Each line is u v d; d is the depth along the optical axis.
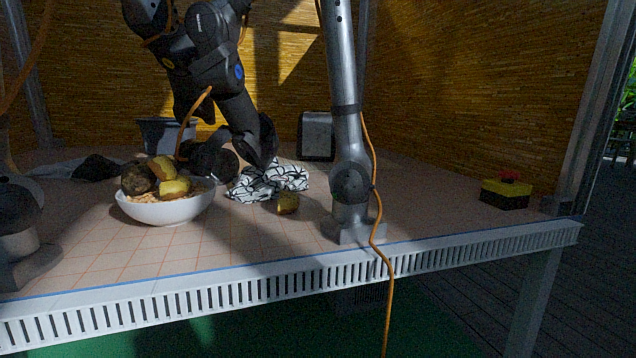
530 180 0.688
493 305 1.363
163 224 0.468
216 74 0.450
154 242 0.435
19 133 1.046
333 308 0.969
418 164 1.023
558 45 0.614
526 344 0.681
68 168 0.772
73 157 0.999
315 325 0.924
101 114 1.210
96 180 0.724
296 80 1.418
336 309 0.946
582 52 0.574
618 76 0.513
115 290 0.331
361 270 0.412
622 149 6.391
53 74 1.126
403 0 1.128
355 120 0.434
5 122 0.326
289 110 1.448
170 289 0.334
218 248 0.422
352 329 0.911
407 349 0.843
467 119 0.859
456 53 0.885
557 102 0.622
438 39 0.956
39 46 0.290
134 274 0.356
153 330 0.889
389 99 1.268
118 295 0.323
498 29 0.746
